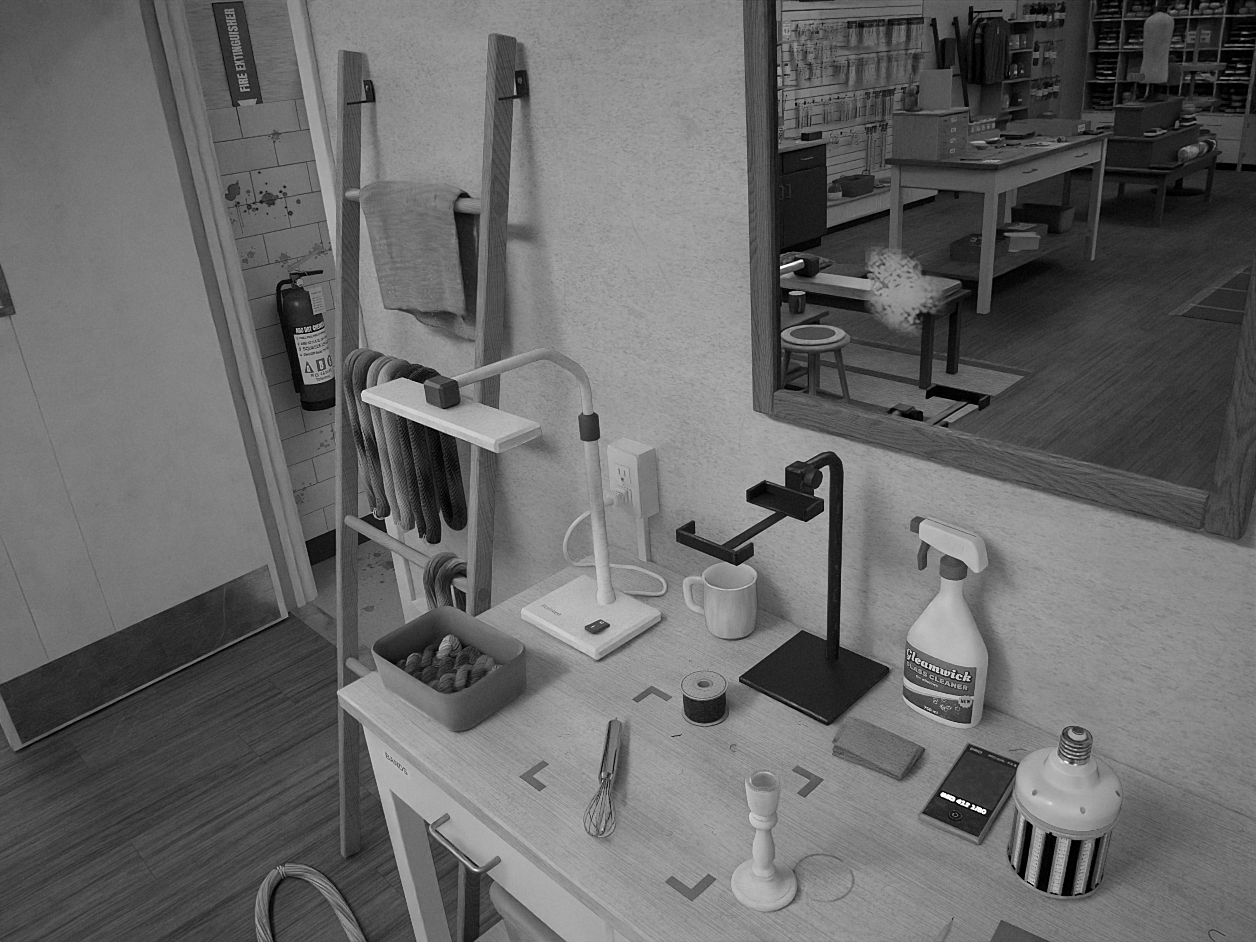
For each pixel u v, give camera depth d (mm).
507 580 2046
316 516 3472
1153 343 935
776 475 1385
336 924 2030
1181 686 1049
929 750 1178
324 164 1976
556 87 1434
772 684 1303
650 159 1350
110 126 2426
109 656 2749
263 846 2251
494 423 1128
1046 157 948
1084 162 923
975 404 1100
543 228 1567
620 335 1522
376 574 3417
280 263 3142
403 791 1350
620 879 1031
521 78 1472
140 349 2619
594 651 1389
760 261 1238
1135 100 871
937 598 1176
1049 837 950
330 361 3219
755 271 1249
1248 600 965
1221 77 815
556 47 1405
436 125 1680
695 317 1393
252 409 2947
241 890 2130
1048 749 980
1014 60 937
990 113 973
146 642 2824
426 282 1669
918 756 1153
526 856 1099
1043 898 963
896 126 1052
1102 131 901
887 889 991
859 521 1303
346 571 2001
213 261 2749
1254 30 785
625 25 1298
